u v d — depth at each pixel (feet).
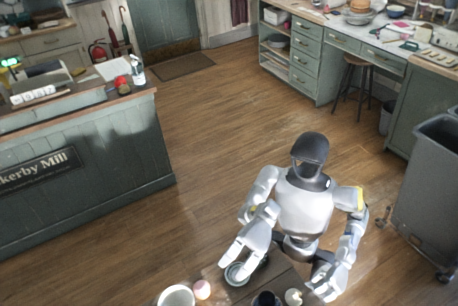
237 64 14.171
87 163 7.358
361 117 10.739
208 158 9.720
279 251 4.343
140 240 7.724
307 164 3.727
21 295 6.906
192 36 14.923
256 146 9.990
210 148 10.061
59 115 6.455
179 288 3.848
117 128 7.262
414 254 7.015
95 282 7.011
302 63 10.765
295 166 3.603
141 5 13.152
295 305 3.733
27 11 11.080
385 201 8.117
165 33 14.220
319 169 3.442
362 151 9.518
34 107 5.888
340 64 10.732
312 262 4.647
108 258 7.425
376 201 8.134
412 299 6.322
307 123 10.691
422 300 6.297
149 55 14.372
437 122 5.932
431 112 7.630
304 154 3.318
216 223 7.934
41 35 10.413
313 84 10.875
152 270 7.130
